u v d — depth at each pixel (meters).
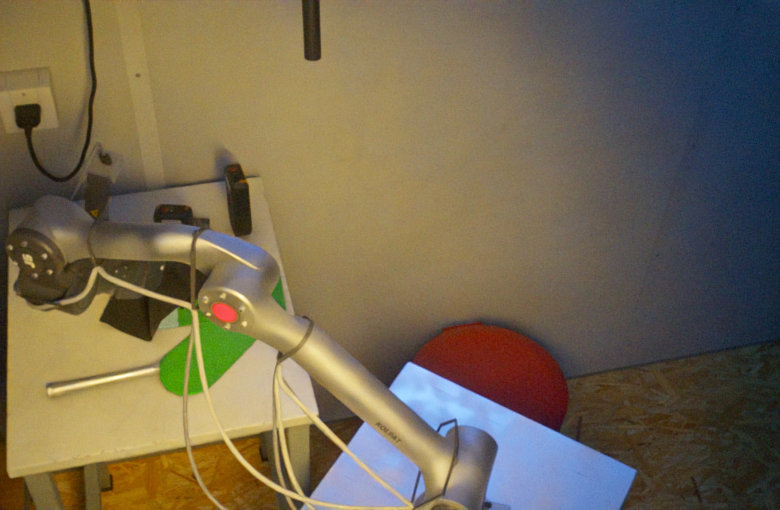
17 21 1.429
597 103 1.817
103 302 1.490
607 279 2.188
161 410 1.363
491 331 1.991
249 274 1.044
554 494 1.299
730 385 2.421
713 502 2.197
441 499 1.136
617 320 2.304
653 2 1.688
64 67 1.499
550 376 1.917
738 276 2.301
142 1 1.455
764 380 2.436
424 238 1.953
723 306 2.371
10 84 1.457
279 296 1.497
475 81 1.712
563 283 2.159
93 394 1.376
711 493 2.212
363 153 1.762
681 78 1.825
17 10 1.418
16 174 1.612
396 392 1.400
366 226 1.890
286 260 1.901
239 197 1.525
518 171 1.888
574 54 1.724
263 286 1.050
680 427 2.330
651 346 2.414
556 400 1.884
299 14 1.535
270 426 1.364
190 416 1.358
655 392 2.397
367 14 1.565
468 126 1.779
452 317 2.146
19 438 1.322
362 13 1.562
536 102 1.779
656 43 1.752
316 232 1.869
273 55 1.575
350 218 1.865
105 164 1.249
